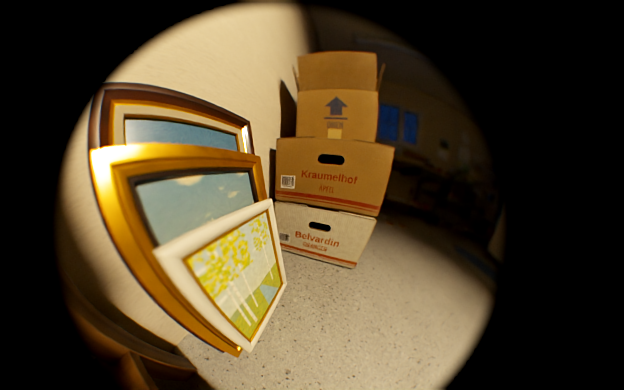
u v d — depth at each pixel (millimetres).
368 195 312
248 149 241
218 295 145
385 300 289
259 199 260
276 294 319
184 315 100
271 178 461
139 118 57
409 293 287
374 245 606
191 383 99
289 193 419
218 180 166
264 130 328
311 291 356
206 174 145
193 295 101
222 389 108
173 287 98
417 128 1020
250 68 167
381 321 230
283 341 219
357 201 335
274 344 212
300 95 288
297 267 459
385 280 366
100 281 53
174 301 93
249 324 206
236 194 206
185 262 102
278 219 488
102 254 60
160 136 91
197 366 137
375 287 345
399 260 466
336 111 275
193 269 115
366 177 293
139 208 70
